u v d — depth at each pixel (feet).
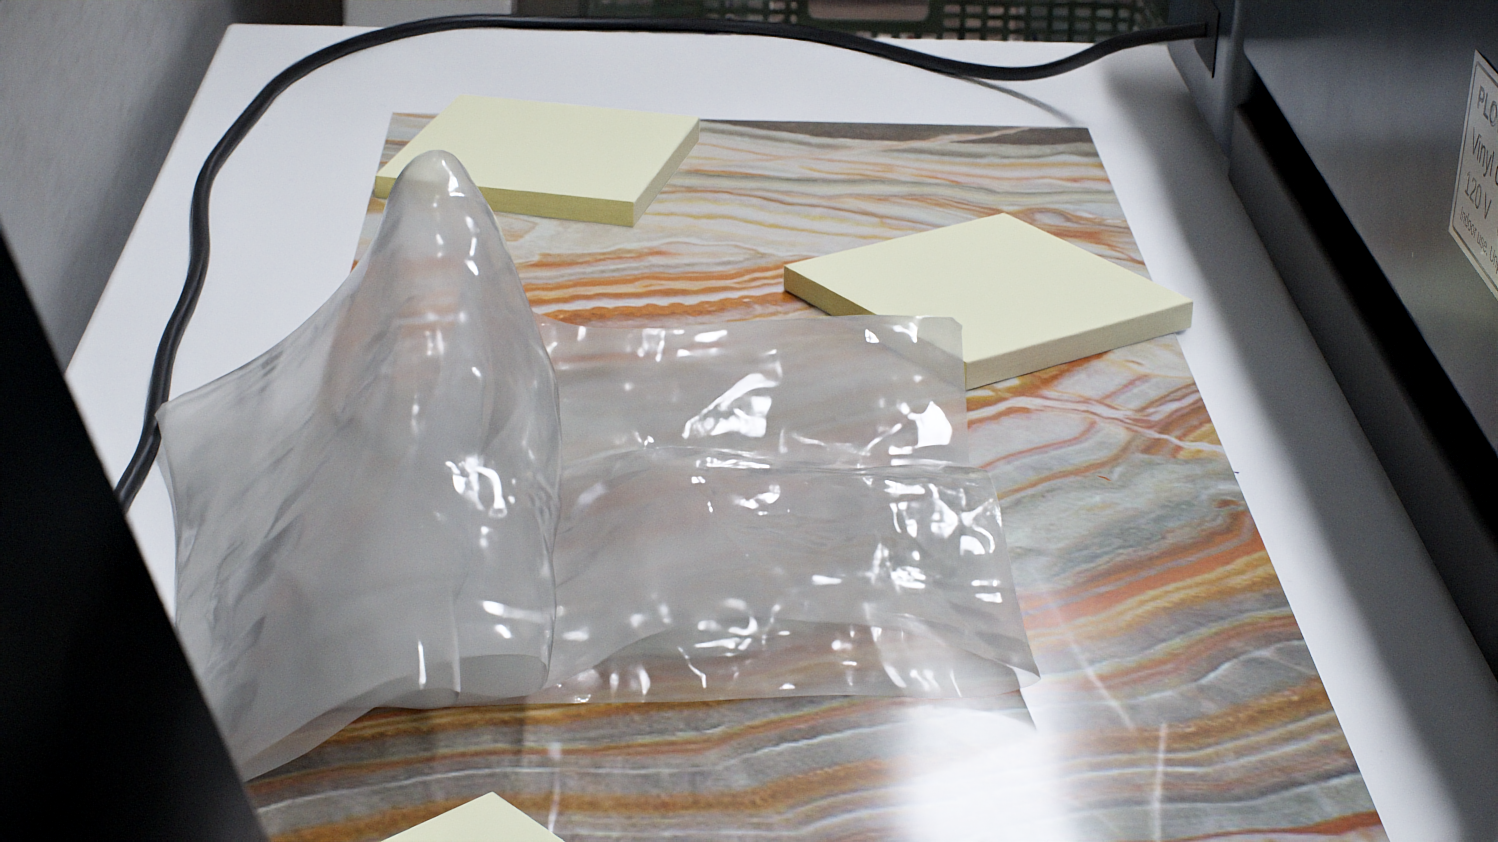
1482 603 1.838
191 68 3.051
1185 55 2.841
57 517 0.682
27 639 0.641
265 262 2.451
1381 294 2.207
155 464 2.082
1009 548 1.996
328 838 1.634
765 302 2.395
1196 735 1.771
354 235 2.516
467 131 2.699
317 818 1.653
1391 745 1.775
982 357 2.237
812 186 2.659
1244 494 2.096
